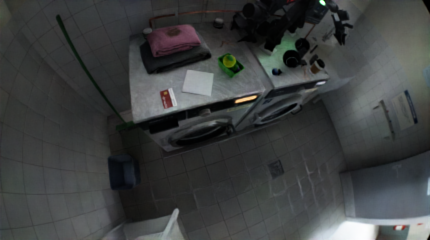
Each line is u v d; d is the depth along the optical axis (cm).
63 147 62.9
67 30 43.3
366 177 105.7
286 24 53.6
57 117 61.4
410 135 50.1
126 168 130.1
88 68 76.7
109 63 83.4
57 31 39.0
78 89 87.9
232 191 136.5
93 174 89.9
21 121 28.9
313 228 126.4
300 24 74.1
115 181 109.0
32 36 27.1
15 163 20.7
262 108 93.5
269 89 69.2
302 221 129.7
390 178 67.1
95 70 82.0
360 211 104.9
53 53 48.1
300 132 169.3
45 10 22.8
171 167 137.5
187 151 135.0
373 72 94.2
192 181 135.5
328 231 124.5
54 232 28.6
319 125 178.1
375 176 91.3
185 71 61.1
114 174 110.8
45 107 49.9
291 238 121.4
